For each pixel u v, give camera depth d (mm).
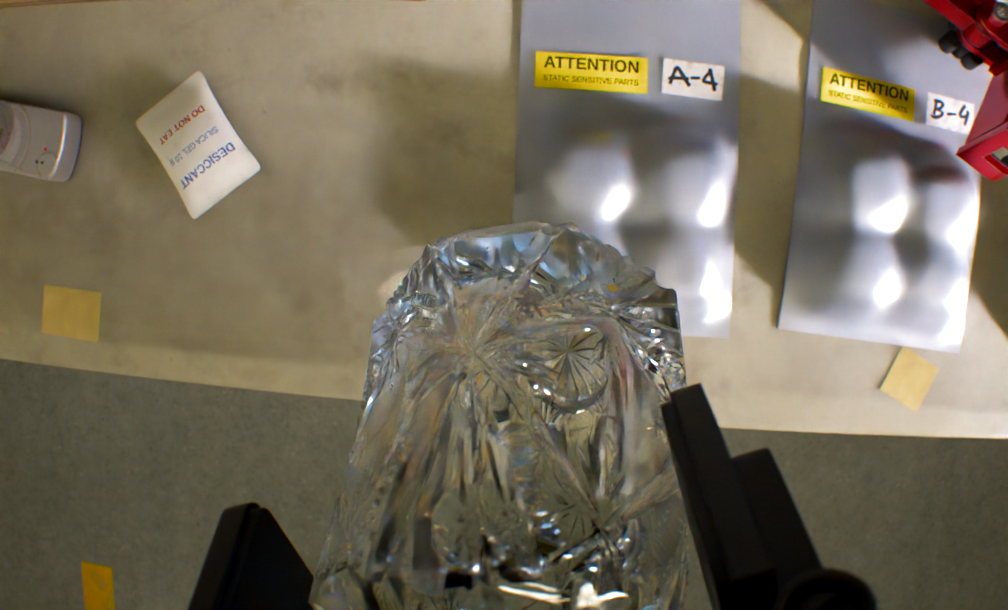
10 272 343
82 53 335
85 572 1132
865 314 330
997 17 287
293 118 337
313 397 1107
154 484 1119
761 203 338
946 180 316
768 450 109
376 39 334
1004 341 341
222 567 112
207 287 342
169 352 345
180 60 335
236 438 1112
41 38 334
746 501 92
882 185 316
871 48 331
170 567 1129
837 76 331
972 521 1114
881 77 332
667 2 330
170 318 344
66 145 321
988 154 303
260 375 345
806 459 1108
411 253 340
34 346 346
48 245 342
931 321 328
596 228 319
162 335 344
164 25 333
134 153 338
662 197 318
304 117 336
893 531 1116
